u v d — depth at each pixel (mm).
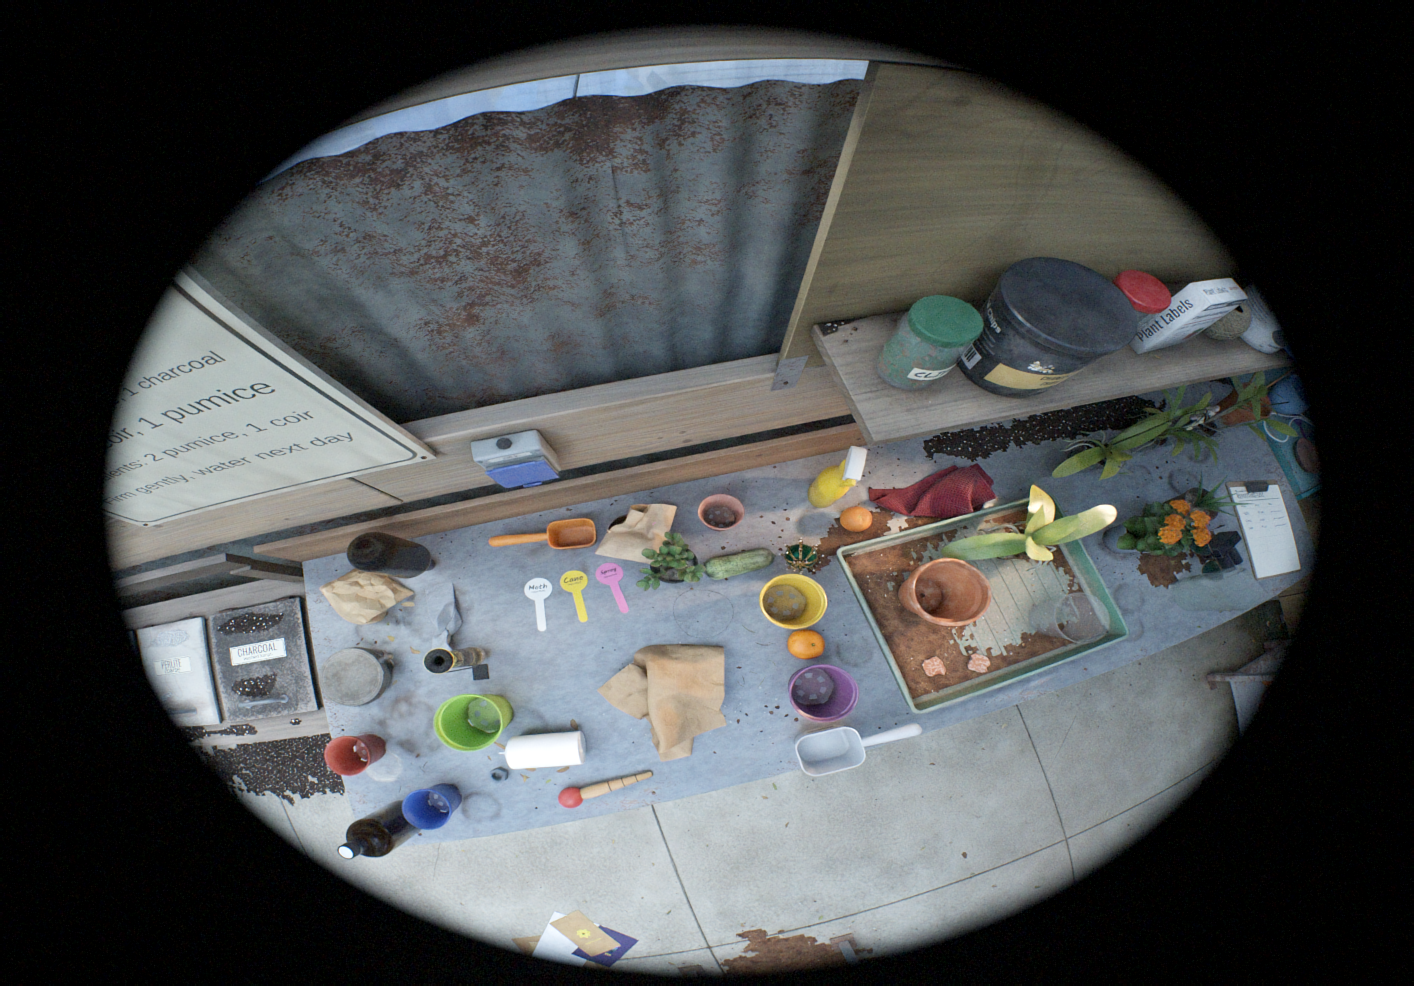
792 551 1001
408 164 375
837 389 846
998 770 1671
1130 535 995
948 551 976
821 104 396
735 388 752
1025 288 479
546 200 446
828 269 515
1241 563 1080
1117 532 1039
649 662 916
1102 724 1730
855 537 1073
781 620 1009
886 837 1587
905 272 548
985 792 1644
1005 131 355
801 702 957
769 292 677
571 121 376
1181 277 672
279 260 428
